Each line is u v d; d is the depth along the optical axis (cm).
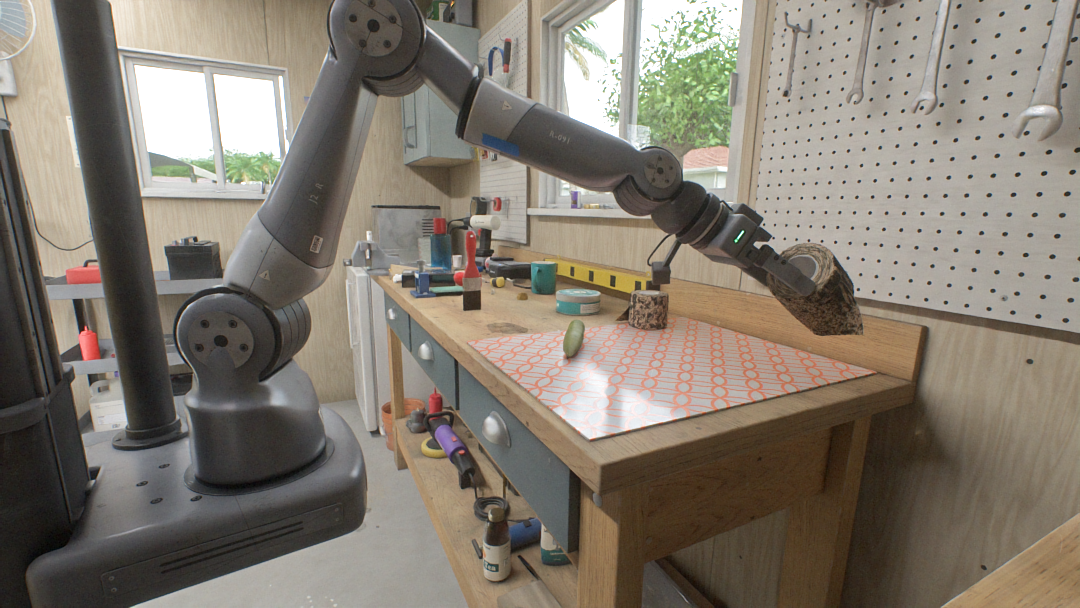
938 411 74.7
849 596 90.1
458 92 51.1
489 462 177.0
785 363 83.2
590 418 59.7
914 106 68.2
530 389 69.1
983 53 64.5
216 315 51.2
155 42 223.3
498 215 224.9
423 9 271.9
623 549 57.9
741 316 104.5
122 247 59.5
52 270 222.4
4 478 42.3
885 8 74.5
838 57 81.4
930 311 74.5
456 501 153.0
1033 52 60.2
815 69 85.1
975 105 65.7
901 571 81.5
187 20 226.9
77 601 44.6
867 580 86.8
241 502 52.2
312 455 59.4
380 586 150.3
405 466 217.9
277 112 253.0
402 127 275.5
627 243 142.1
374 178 277.4
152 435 64.3
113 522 48.5
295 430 56.8
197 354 51.8
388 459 226.2
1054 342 62.4
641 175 55.7
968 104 66.4
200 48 231.0
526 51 185.1
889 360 78.5
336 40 48.5
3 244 42.7
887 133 75.7
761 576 108.1
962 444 72.3
